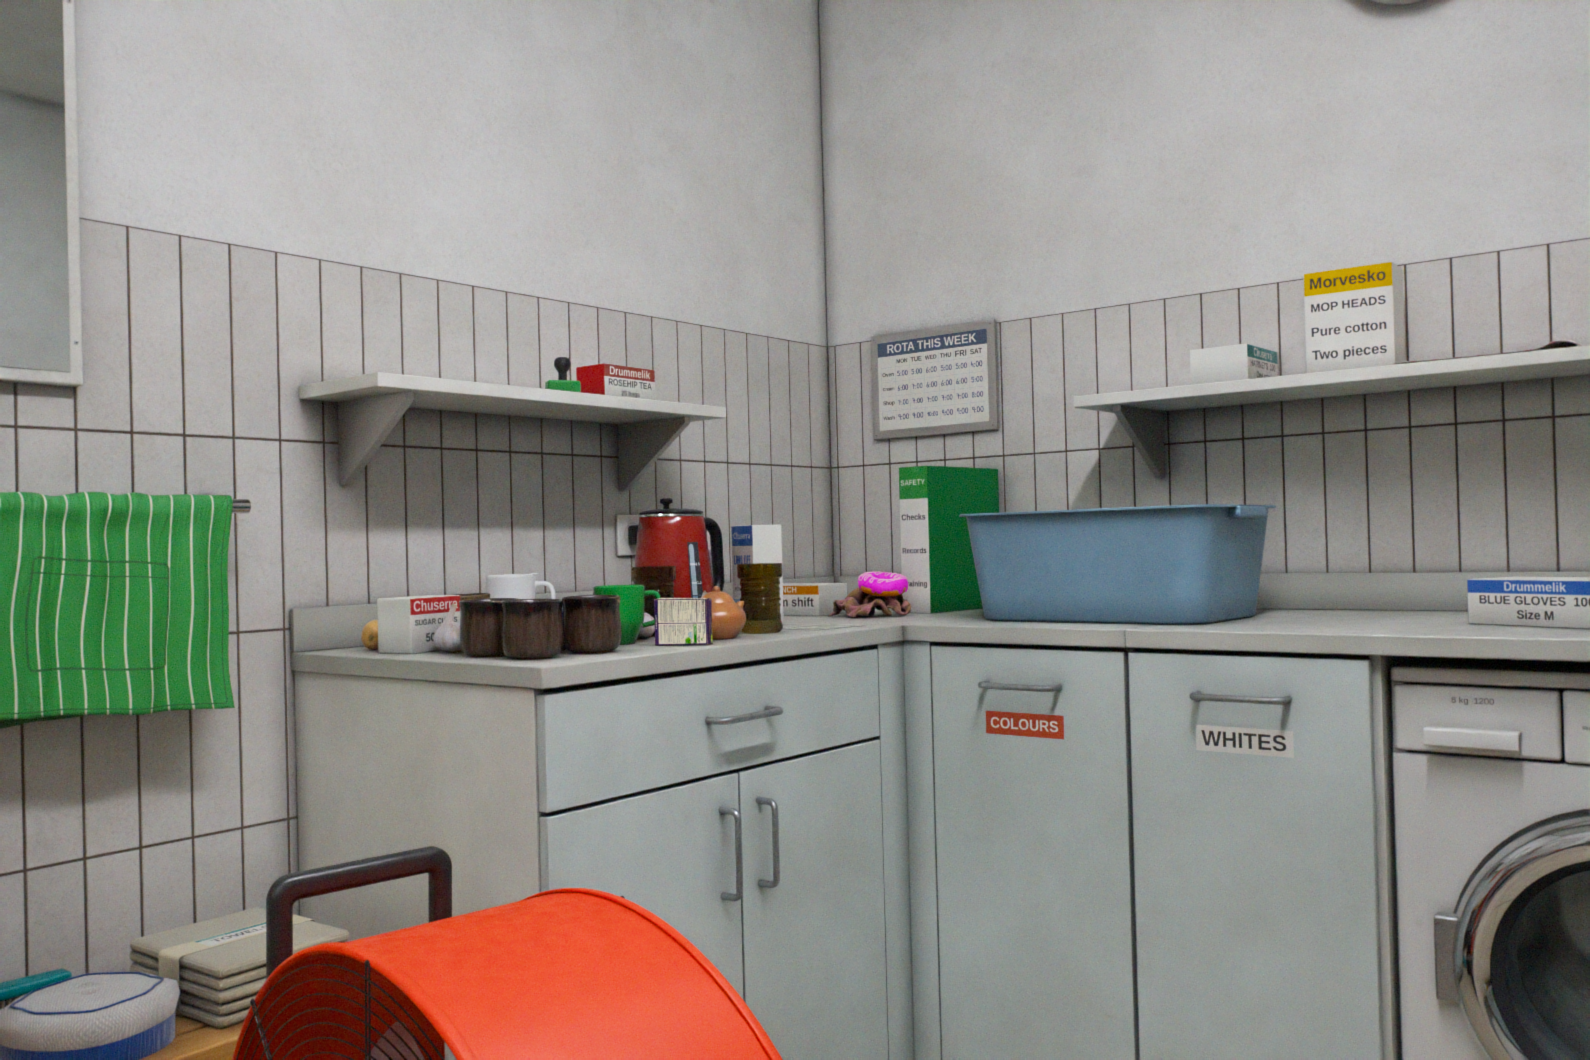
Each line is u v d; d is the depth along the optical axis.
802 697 2.144
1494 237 2.318
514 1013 0.929
